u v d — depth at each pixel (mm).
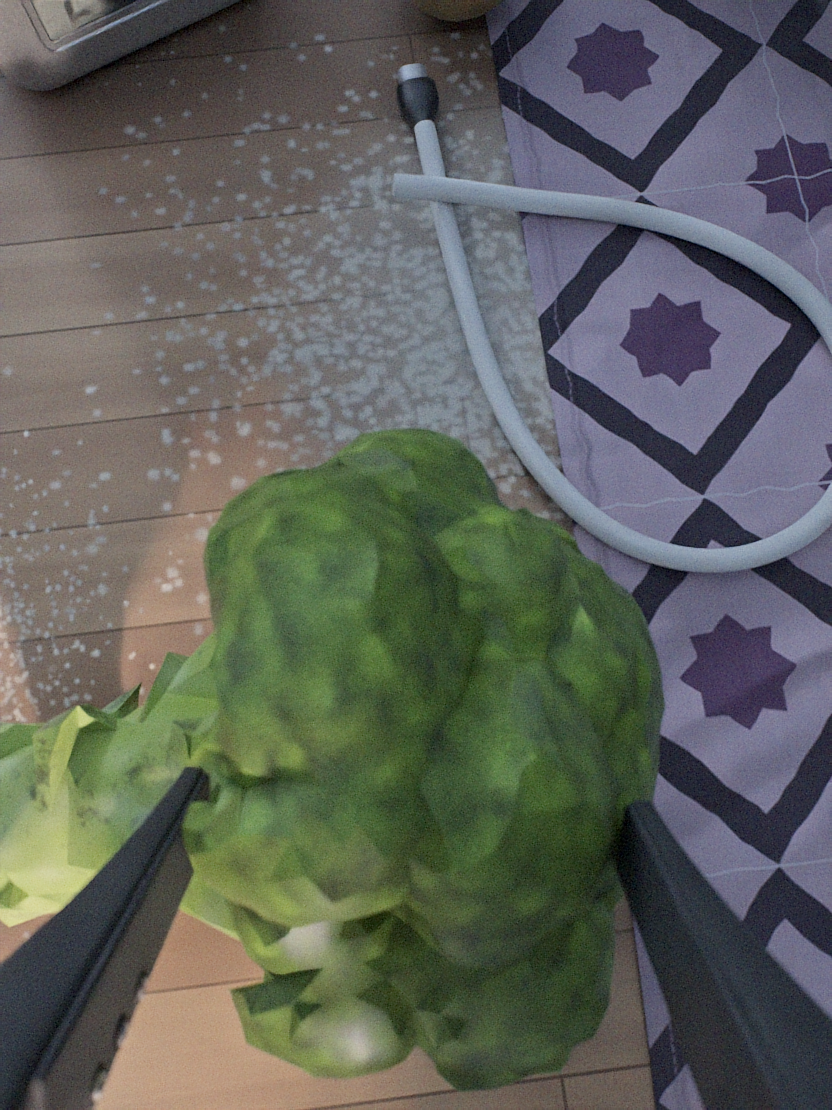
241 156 298
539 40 307
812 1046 87
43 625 260
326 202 293
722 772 248
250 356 280
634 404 274
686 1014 106
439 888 119
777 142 297
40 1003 85
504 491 269
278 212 292
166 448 273
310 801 112
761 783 247
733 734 251
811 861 242
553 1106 229
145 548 265
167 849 116
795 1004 93
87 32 286
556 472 262
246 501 143
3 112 302
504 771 119
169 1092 231
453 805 118
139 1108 230
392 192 294
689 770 248
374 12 311
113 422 275
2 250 290
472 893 118
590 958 141
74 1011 85
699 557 255
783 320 281
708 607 259
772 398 275
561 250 287
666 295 283
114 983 96
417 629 120
